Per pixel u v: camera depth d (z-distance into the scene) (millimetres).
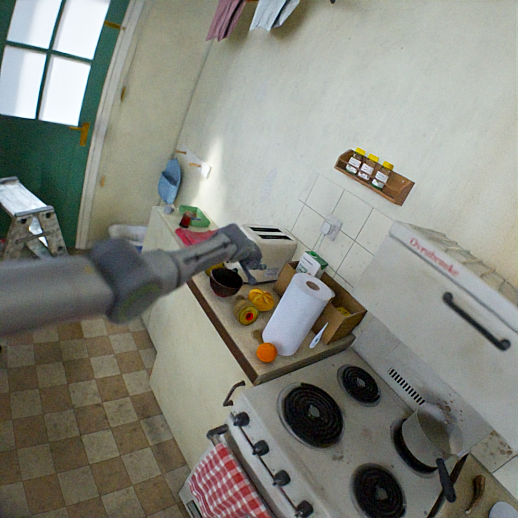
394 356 967
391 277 663
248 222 1638
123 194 2286
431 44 872
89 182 2052
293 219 1385
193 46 1896
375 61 1047
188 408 1154
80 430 1183
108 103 1805
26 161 1704
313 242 1299
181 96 2086
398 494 588
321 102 1257
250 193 1625
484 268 687
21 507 779
